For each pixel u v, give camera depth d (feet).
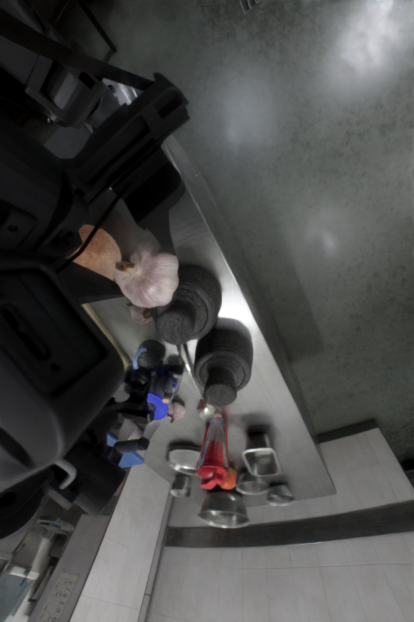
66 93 0.609
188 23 2.553
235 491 2.755
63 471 0.720
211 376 1.283
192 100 3.042
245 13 2.447
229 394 1.220
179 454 2.344
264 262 4.169
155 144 0.270
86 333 0.165
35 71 0.527
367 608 3.124
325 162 3.249
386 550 3.527
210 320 1.212
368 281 4.083
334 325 4.629
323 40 2.484
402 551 3.415
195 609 4.074
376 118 2.835
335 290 4.258
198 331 1.259
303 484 2.499
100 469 0.757
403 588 3.114
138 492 5.568
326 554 3.929
